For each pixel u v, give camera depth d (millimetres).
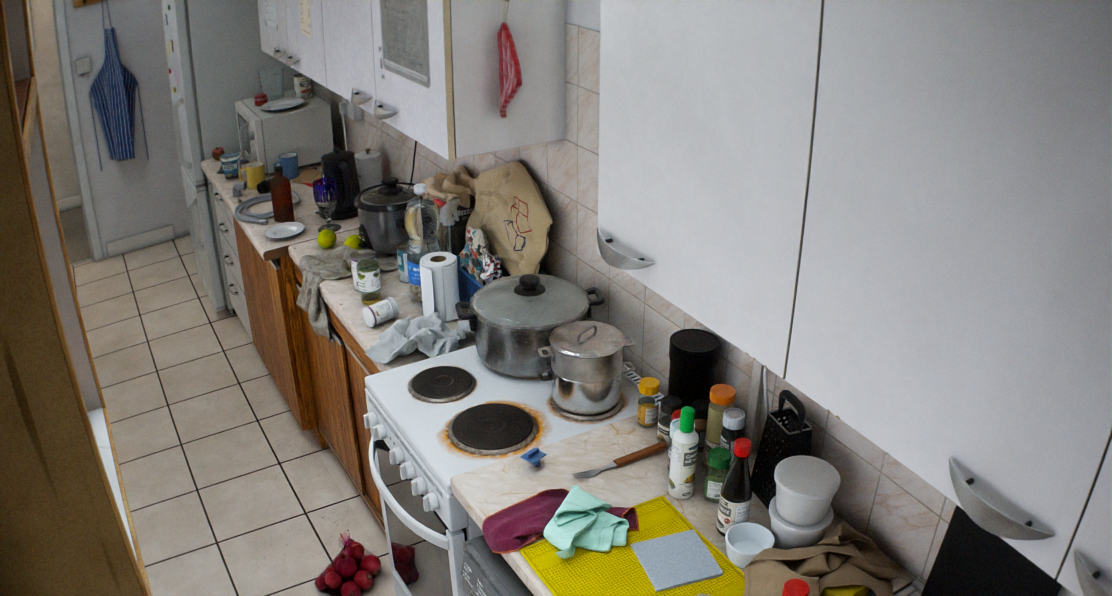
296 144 3666
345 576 2867
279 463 3449
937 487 1092
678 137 1345
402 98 2270
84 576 604
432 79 2070
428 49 2042
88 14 4367
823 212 1131
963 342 991
